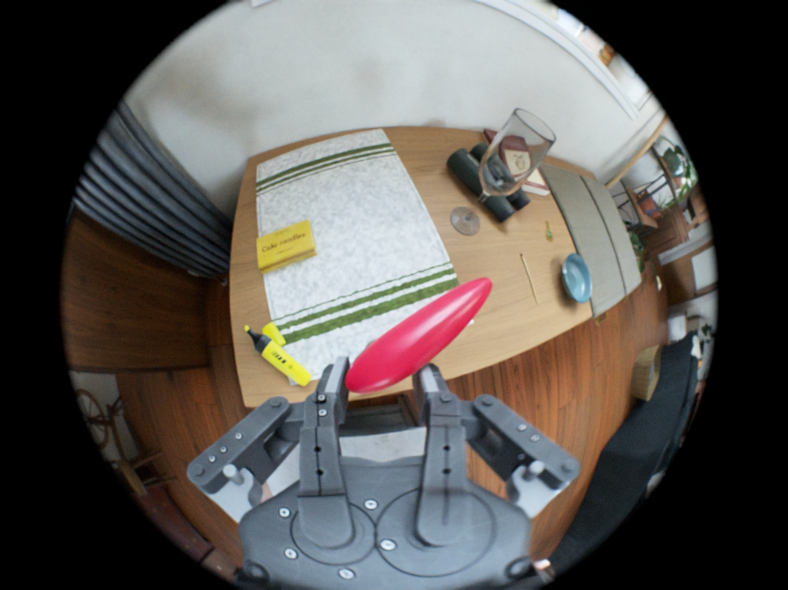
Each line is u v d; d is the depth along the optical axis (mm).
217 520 399
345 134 361
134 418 468
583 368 807
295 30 97
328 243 303
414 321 101
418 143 365
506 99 282
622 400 762
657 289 1086
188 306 633
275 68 163
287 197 317
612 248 365
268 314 279
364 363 96
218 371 704
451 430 58
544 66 146
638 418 547
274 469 56
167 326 480
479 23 94
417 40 159
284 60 153
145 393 575
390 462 52
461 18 93
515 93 257
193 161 261
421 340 95
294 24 83
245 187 323
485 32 114
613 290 333
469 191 345
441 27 123
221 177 357
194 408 639
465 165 306
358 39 150
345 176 331
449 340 100
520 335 296
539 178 351
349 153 344
